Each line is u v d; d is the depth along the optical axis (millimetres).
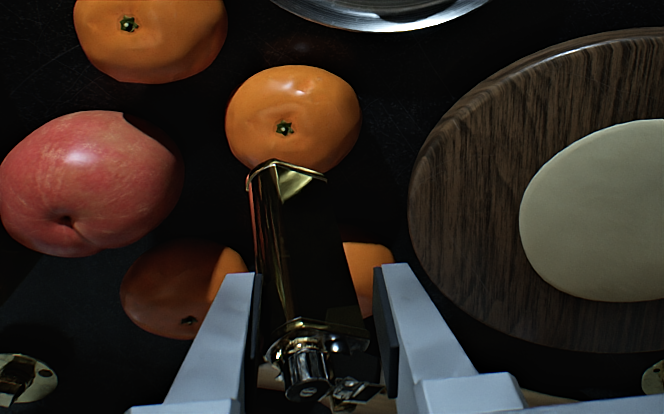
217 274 370
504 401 114
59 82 359
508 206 353
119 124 330
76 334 433
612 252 362
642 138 333
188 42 302
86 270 411
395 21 339
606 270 367
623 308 384
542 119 332
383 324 150
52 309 424
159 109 367
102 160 308
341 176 387
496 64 359
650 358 451
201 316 370
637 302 383
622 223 354
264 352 151
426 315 146
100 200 304
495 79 331
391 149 380
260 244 178
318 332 152
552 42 355
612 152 336
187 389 119
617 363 453
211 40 310
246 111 321
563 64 320
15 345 436
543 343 395
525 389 436
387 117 371
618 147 335
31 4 340
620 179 342
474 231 360
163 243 382
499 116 331
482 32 352
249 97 323
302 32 350
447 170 343
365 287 359
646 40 317
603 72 322
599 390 463
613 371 456
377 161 383
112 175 307
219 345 133
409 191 354
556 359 450
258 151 322
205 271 367
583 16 349
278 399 461
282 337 149
